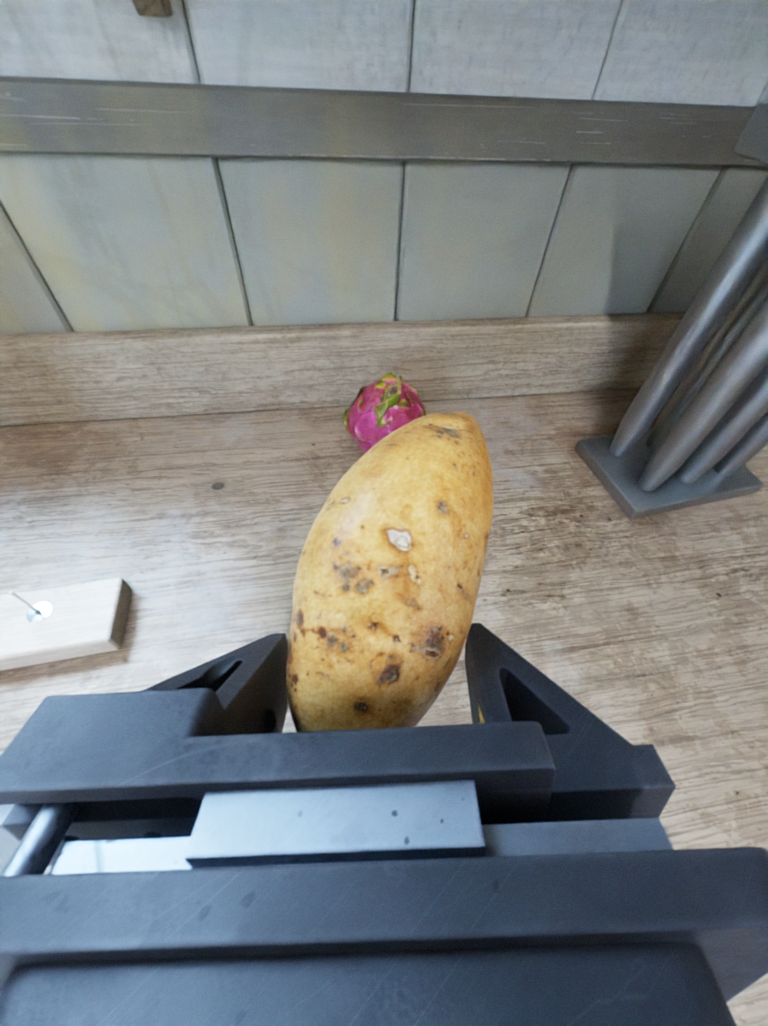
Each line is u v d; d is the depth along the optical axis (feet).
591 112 1.055
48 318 1.246
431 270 1.312
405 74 0.965
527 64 0.984
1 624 0.926
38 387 1.328
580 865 0.165
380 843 0.182
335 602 0.321
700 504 1.330
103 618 0.946
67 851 0.202
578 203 1.230
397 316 1.417
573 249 1.330
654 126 1.098
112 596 0.980
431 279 1.334
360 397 1.213
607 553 1.202
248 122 0.971
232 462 1.363
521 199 1.200
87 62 0.877
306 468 1.361
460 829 0.184
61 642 0.908
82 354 1.270
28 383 1.313
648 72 1.029
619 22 0.959
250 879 0.168
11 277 1.151
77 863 0.198
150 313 1.280
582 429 1.552
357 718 0.316
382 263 1.273
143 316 1.284
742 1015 0.655
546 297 1.441
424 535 0.328
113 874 0.172
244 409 1.512
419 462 0.351
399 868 0.167
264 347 1.343
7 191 1.014
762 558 1.216
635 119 1.080
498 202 1.196
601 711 0.930
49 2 0.812
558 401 1.655
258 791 0.203
